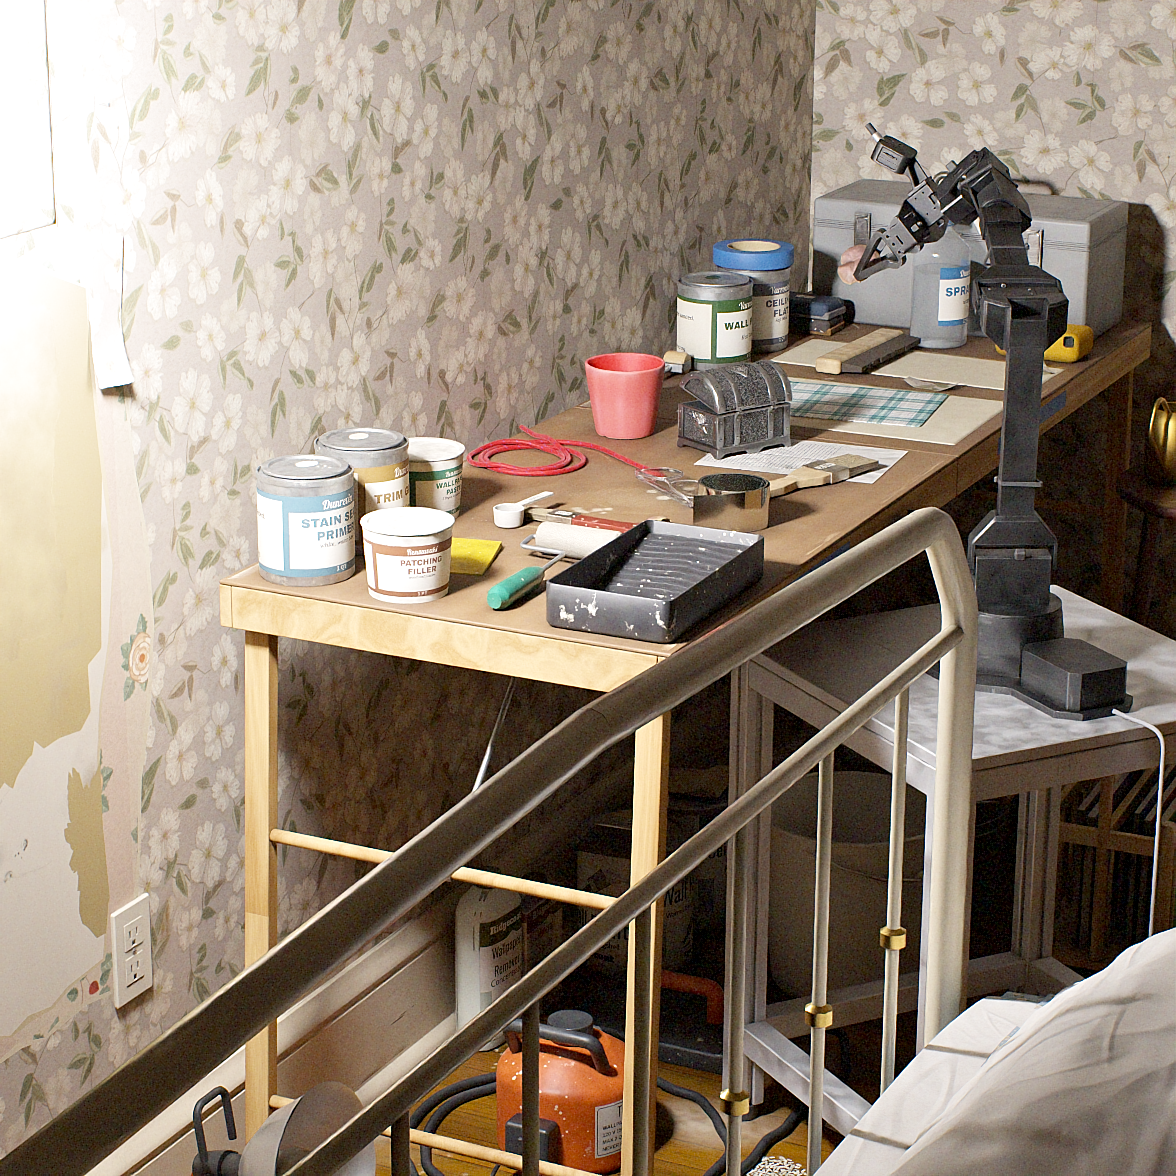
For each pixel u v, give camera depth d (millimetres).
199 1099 3440
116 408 3218
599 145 4187
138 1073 1533
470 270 3896
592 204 4193
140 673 3332
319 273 3557
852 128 4857
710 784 4415
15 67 2976
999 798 4394
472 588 3360
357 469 3445
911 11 4759
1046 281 3505
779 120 4757
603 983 4185
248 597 3372
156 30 3187
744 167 4658
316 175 3520
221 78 3311
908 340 4468
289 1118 3356
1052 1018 2341
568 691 4347
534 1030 1960
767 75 4689
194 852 3487
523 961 4090
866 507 3678
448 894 4081
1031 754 3329
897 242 3747
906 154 3744
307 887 3738
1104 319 4574
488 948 3991
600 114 4176
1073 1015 2310
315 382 3584
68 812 3243
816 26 4837
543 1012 4158
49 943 3246
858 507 3678
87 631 3228
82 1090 3344
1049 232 4469
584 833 4272
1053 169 4726
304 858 3721
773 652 3628
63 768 3223
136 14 3149
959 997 2766
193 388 3348
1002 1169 2081
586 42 4106
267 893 3483
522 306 4044
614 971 4266
